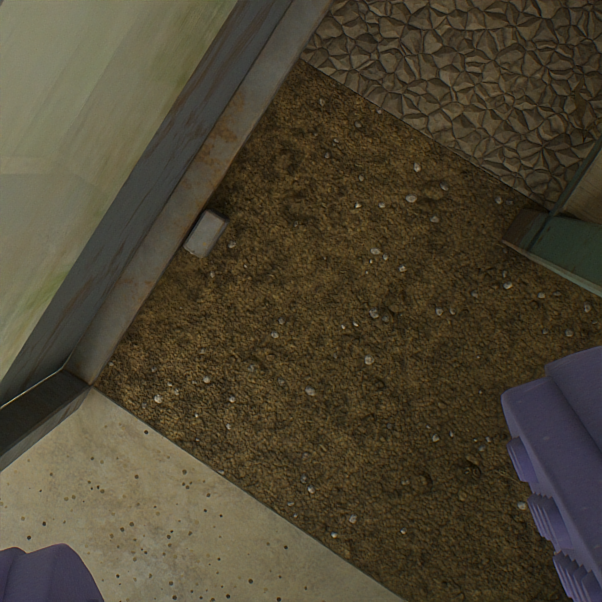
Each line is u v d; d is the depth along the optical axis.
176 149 1.141
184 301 1.319
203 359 1.314
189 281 1.318
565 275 0.922
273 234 1.304
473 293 1.266
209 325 1.313
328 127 1.296
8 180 0.655
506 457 1.257
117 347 1.330
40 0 0.527
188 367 1.316
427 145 1.278
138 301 1.288
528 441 0.088
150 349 1.324
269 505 1.298
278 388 1.299
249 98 1.272
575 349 1.247
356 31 1.293
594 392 0.088
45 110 0.642
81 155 0.785
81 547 1.331
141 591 1.319
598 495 0.079
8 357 0.954
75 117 0.713
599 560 0.073
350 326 1.287
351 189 1.290
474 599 1.259
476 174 1.268
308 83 1.301
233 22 1.020
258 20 1.139
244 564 1.300
